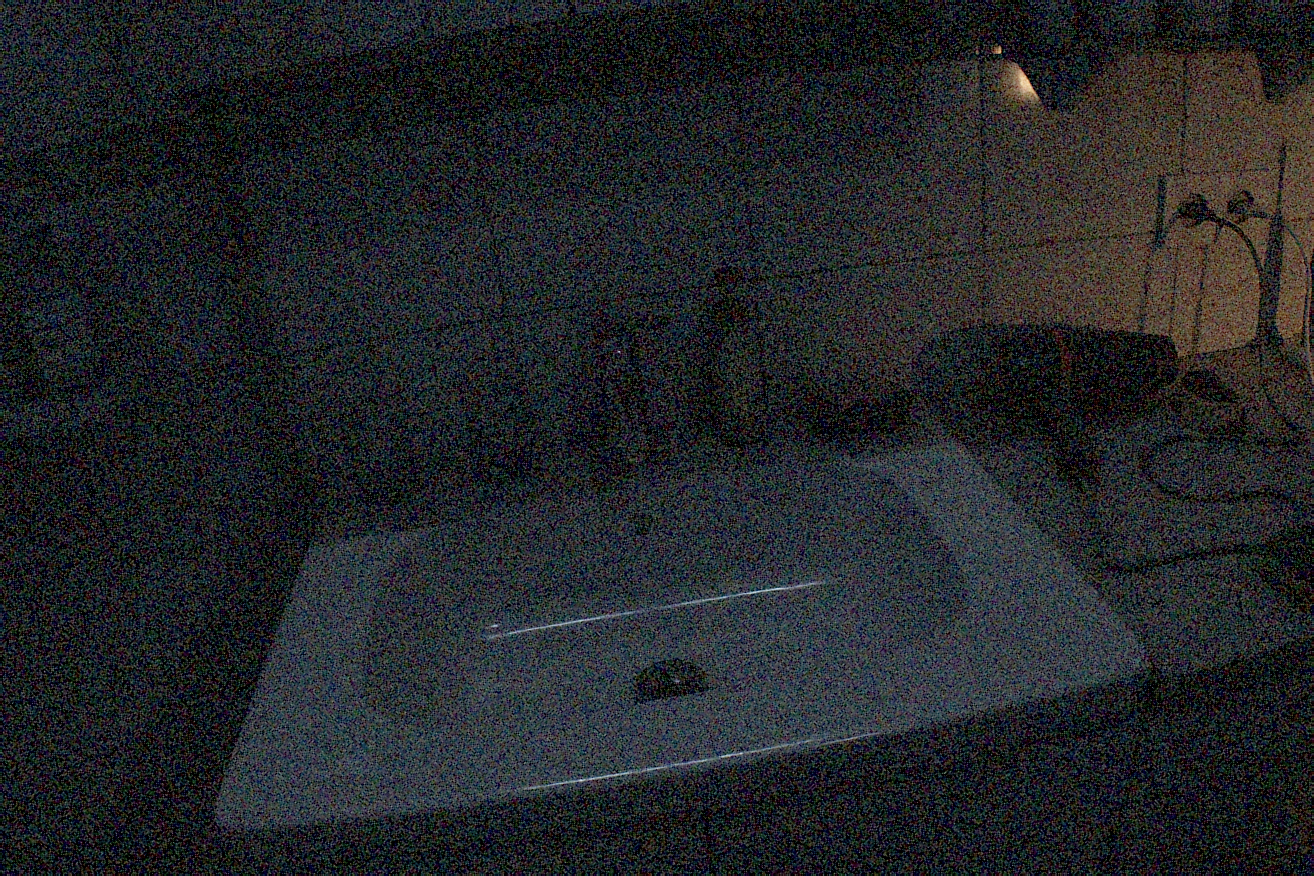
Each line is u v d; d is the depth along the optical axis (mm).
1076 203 943
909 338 990
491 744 591
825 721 574
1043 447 879
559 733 594
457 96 835
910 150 902
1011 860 648
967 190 926
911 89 876
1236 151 933
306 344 919
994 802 614
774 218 919
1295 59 846
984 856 641
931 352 1000
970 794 607
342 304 907
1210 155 933
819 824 600
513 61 827
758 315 963
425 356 940
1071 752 603
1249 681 587
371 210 871
